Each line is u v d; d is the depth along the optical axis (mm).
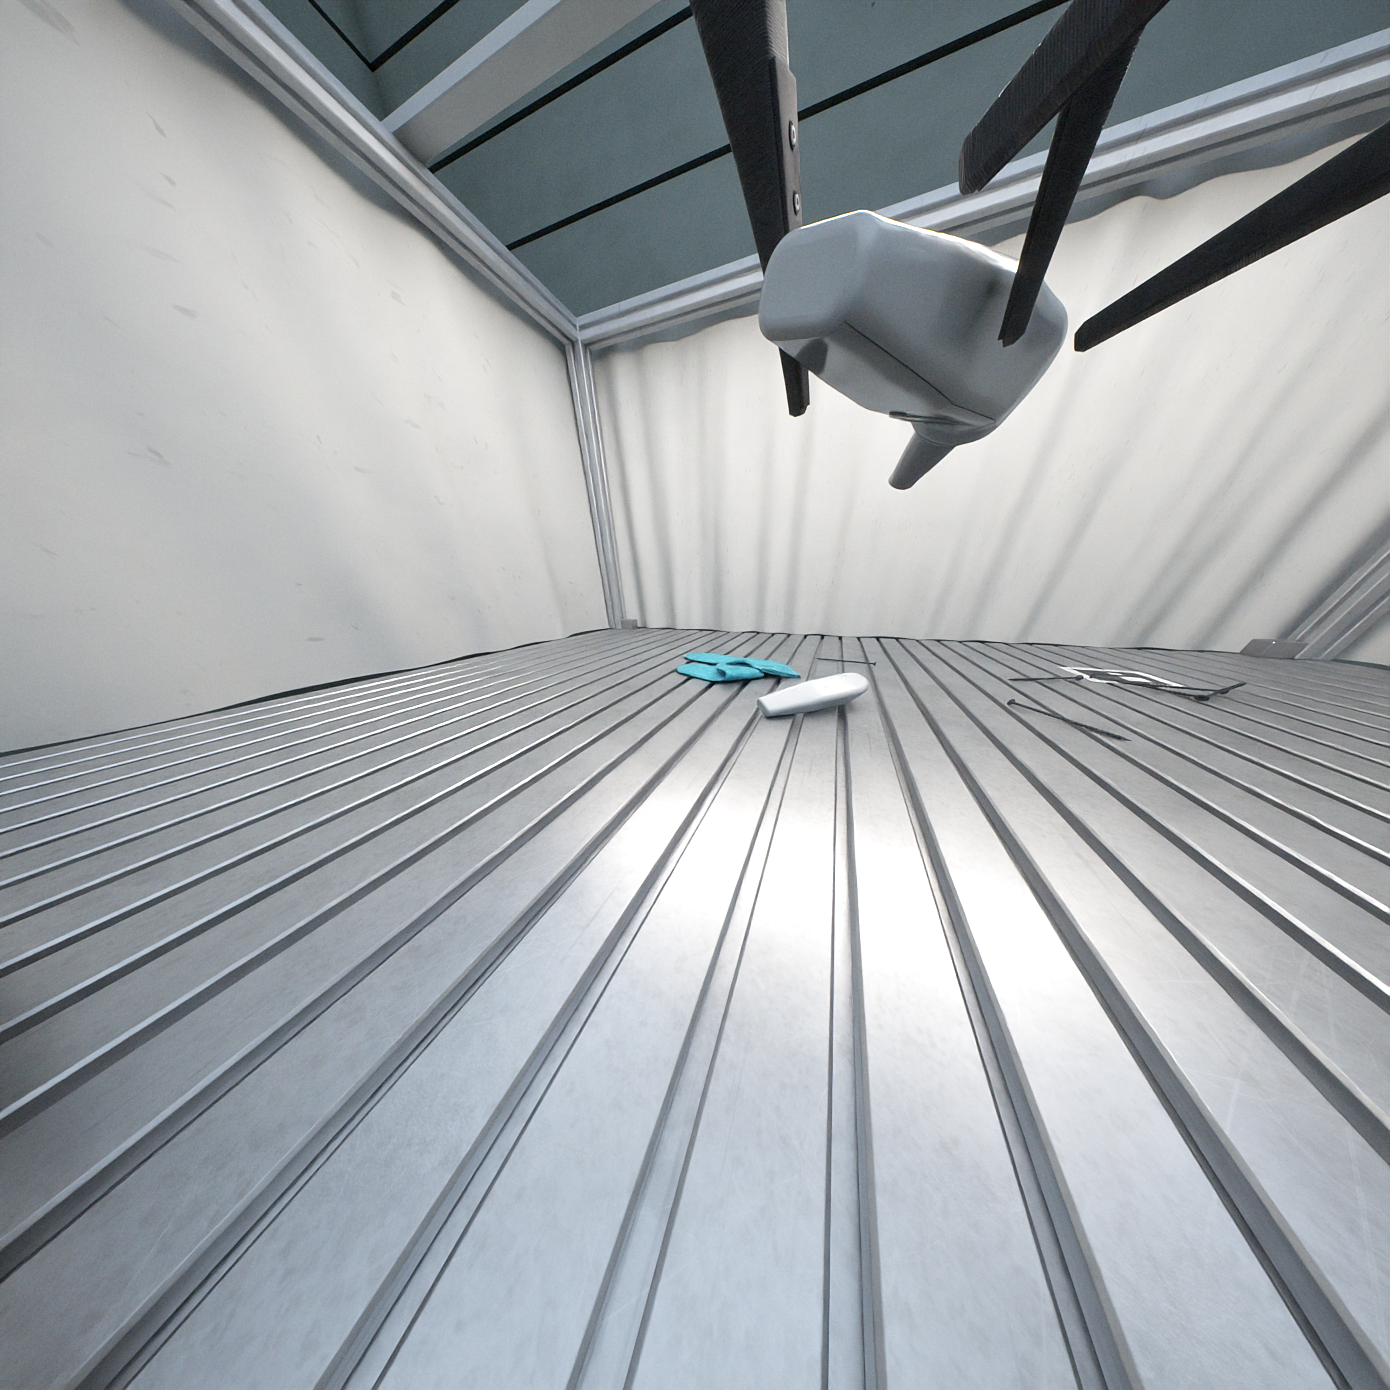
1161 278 86
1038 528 630
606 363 728
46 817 207
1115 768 245
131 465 325
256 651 420
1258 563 553
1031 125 54
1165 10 405
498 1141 90
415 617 558
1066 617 683
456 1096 92
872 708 365
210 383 346
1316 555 528
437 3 585
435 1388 58
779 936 132
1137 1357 60
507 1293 66
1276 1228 73
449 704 393
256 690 422
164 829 199
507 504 658
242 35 299
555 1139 84
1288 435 485
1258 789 219
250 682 417
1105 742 287
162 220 307
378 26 621
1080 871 159
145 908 151
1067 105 56
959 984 116
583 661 601
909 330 74
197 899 150
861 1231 76
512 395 640
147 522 339
